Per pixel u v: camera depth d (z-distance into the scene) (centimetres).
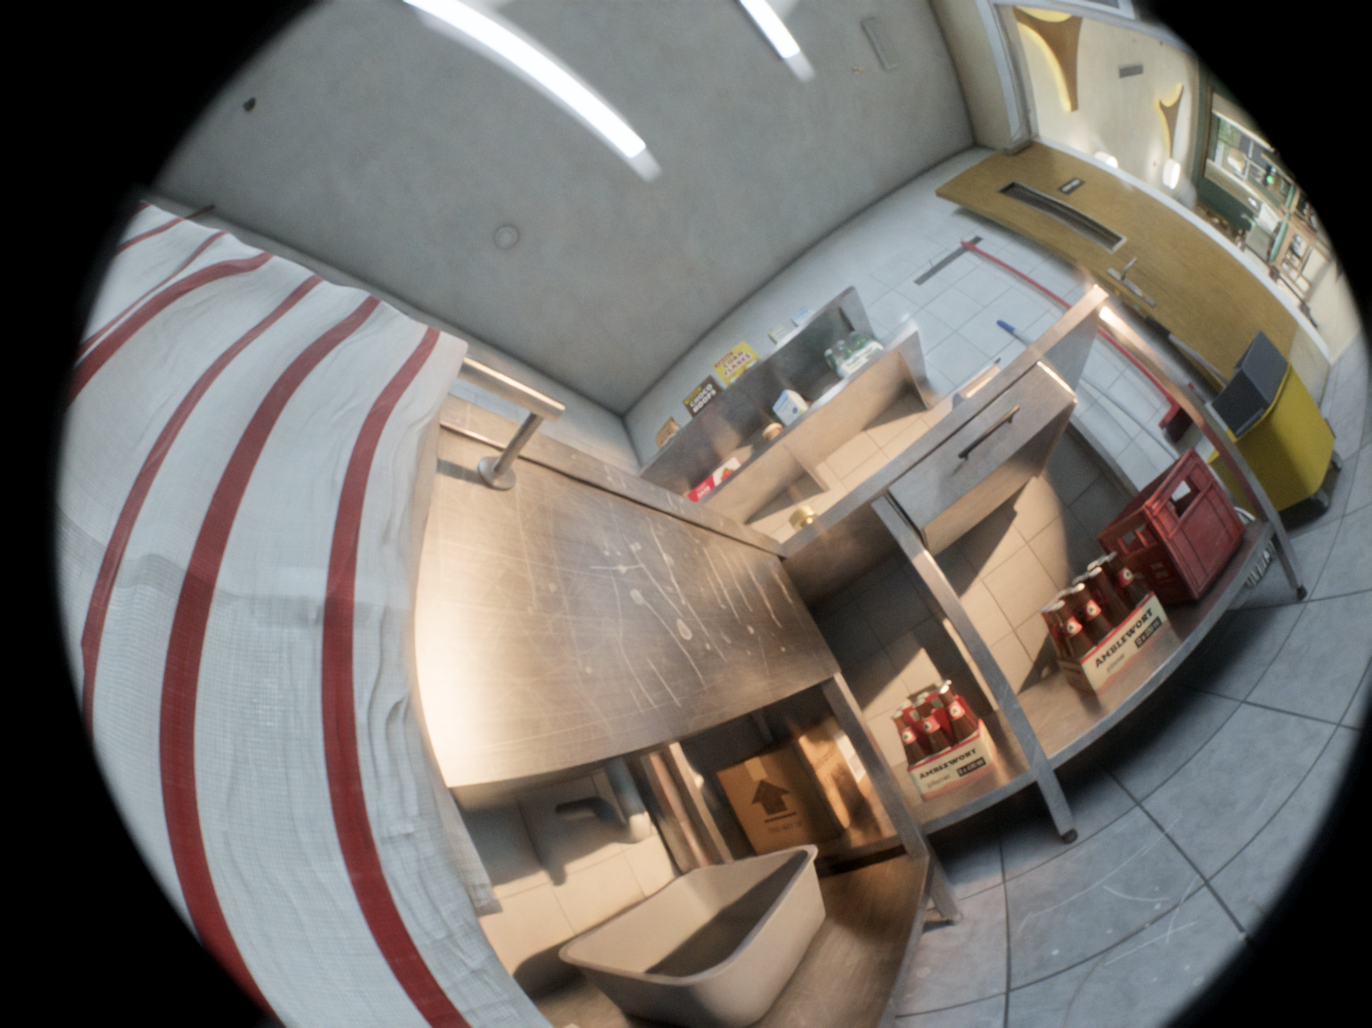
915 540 68.0
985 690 94.2
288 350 6.5
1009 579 98.2
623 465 187.8
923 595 113.6
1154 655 38.2
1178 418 60.9
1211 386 52.1
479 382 19.4
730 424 156.2
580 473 35.7
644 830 42.7
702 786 93.8
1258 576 26.9
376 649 6.5
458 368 15.8
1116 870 18.4
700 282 173.6
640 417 217.0
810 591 109.8
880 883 41.1
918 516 66.3
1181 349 54.7
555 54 51.8
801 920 33.4
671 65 71.7
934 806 56.3
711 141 109.5
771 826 76.2
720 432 157.7
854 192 149.7
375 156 50.1
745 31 61.0
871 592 123.9
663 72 74.0
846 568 107.1
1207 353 45.2
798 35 64.1
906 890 35.2
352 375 9.7
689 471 170.0
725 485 131.3
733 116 100.5
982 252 113.5
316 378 8.2
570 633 23.6
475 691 15.6
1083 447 88.9
